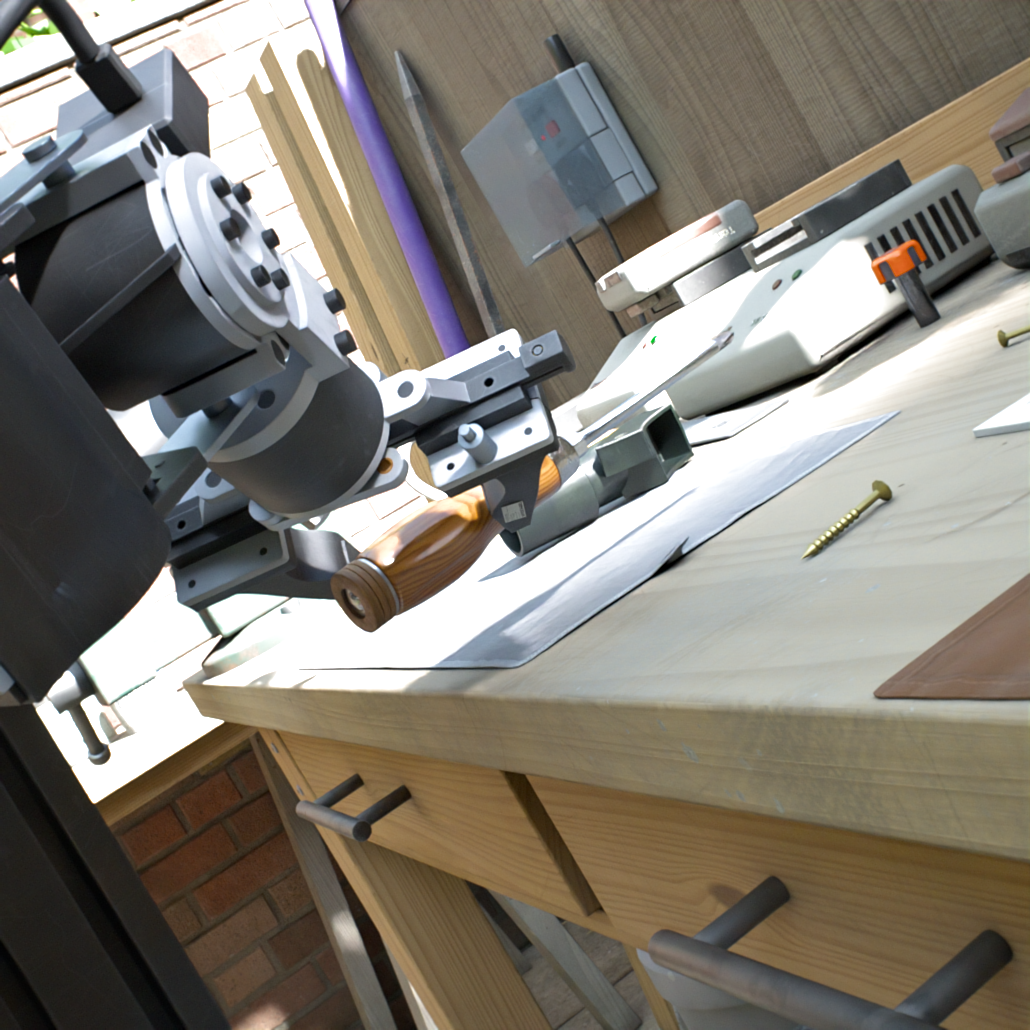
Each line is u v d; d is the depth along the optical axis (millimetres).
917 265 819
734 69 1352
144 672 1079
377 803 876
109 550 359
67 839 445
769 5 1269
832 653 359
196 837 2645
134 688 1076
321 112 2006
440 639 697
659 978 1593
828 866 448
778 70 1297
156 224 386
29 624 344
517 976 1222
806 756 346
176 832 2632
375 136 1934
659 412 812
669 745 413
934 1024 358
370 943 2733
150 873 2609
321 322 441
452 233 1867
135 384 406
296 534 567
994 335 675
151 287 387
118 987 436
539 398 503
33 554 346
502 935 2715
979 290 853
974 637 314
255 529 520
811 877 462
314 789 1166
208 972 2626
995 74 1104
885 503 478
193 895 2636
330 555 569
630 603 546
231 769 2684
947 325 788
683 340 1076
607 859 627
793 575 453
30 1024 430
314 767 1114
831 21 1225
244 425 444
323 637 984
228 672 1104
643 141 1531
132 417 725
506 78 1694
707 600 484
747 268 1139
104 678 1069
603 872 642
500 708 528
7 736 436
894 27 1167
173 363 403
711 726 383
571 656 515
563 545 769
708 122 1427
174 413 429
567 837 660
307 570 561
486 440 492
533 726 507
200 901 2635
